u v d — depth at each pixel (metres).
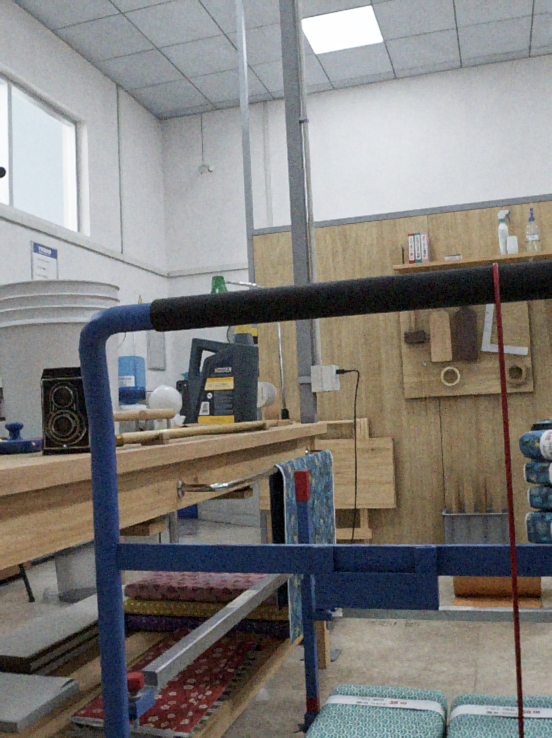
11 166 5.134
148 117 7.122
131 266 6.608
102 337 0.723
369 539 4.109
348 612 1.530
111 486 0.788
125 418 1.536
